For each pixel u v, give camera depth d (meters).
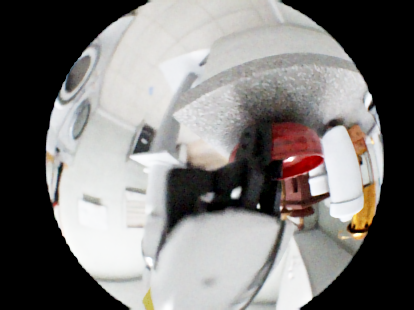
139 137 1.180
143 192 1.319
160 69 0.597
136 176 1.270
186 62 0.575
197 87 0.097
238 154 0.072
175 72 0.655
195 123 0.119
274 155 0.073
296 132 0.066
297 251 0.326
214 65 0.105
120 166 1.054
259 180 0.052
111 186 0.870
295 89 0.059
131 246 0.790
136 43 0.252
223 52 0.122
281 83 0.058
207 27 0.285
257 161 0.057
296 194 0.229
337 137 0.062
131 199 1.100
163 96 0.911
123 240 0.731
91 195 0.550
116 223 0.761
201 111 0.100
